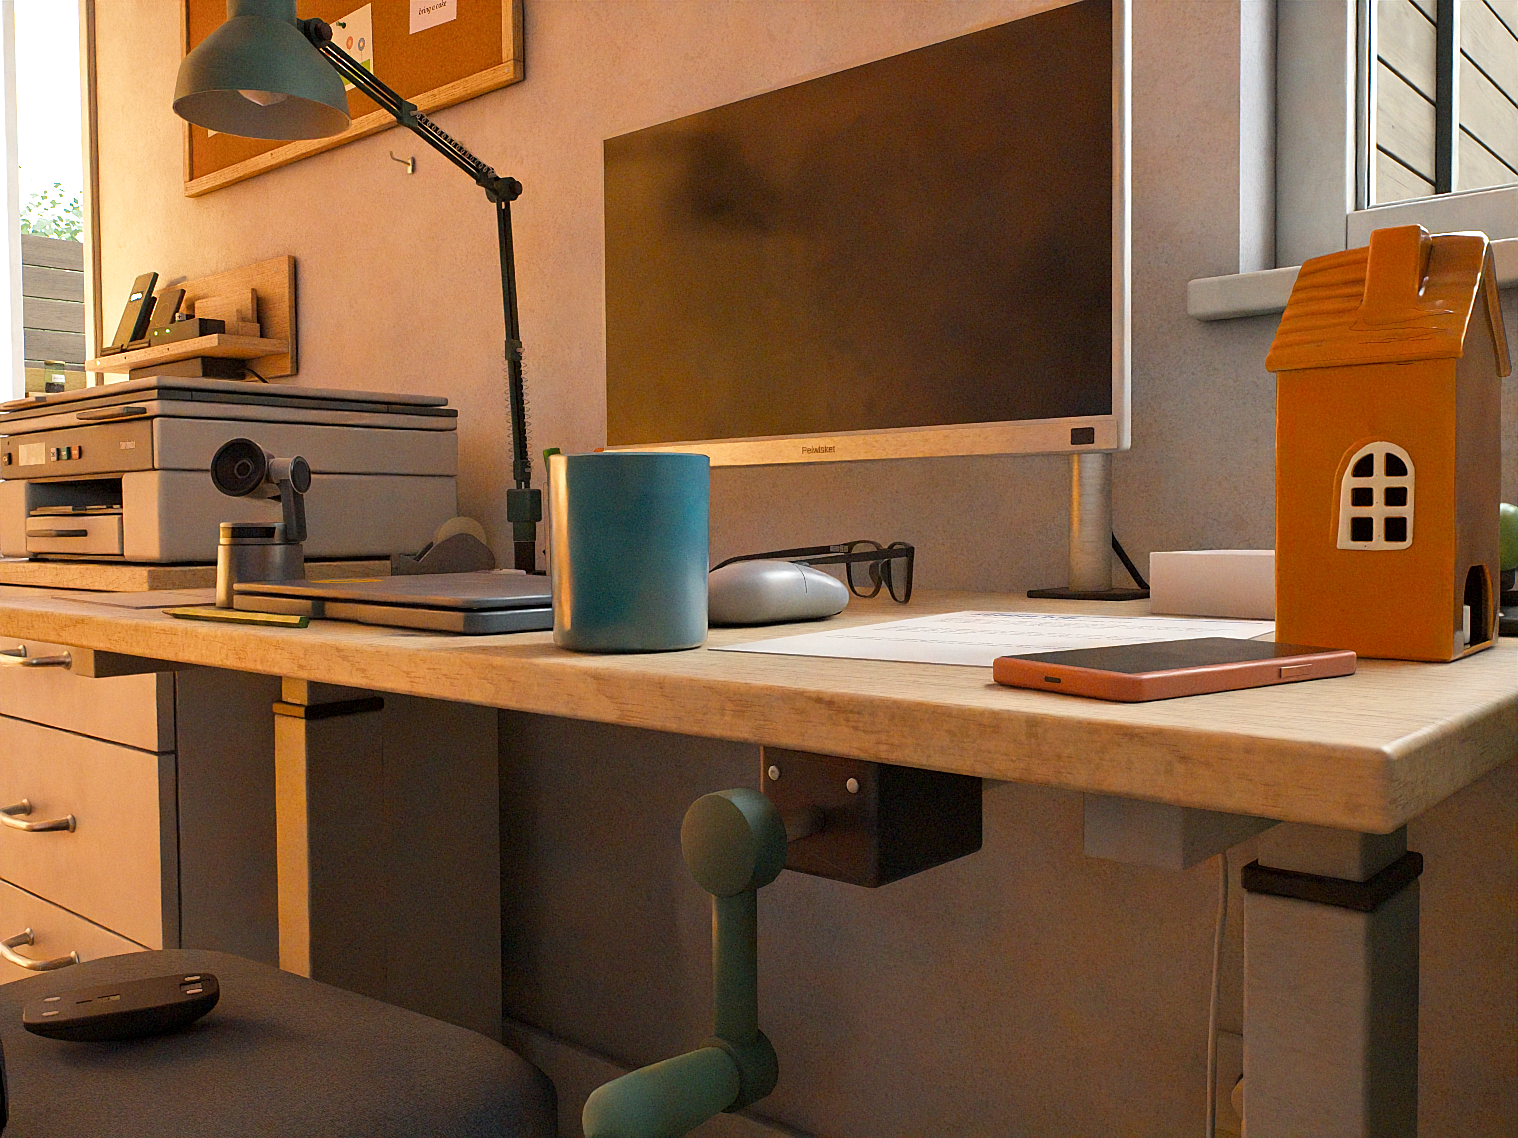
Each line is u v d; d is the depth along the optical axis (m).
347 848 1.266
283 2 1.109
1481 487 0.599
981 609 0.913
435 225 1.772
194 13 2.173
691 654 0.626
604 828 1.583
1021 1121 1.214
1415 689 0.482
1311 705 0.443
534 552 1.494
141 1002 0.810
